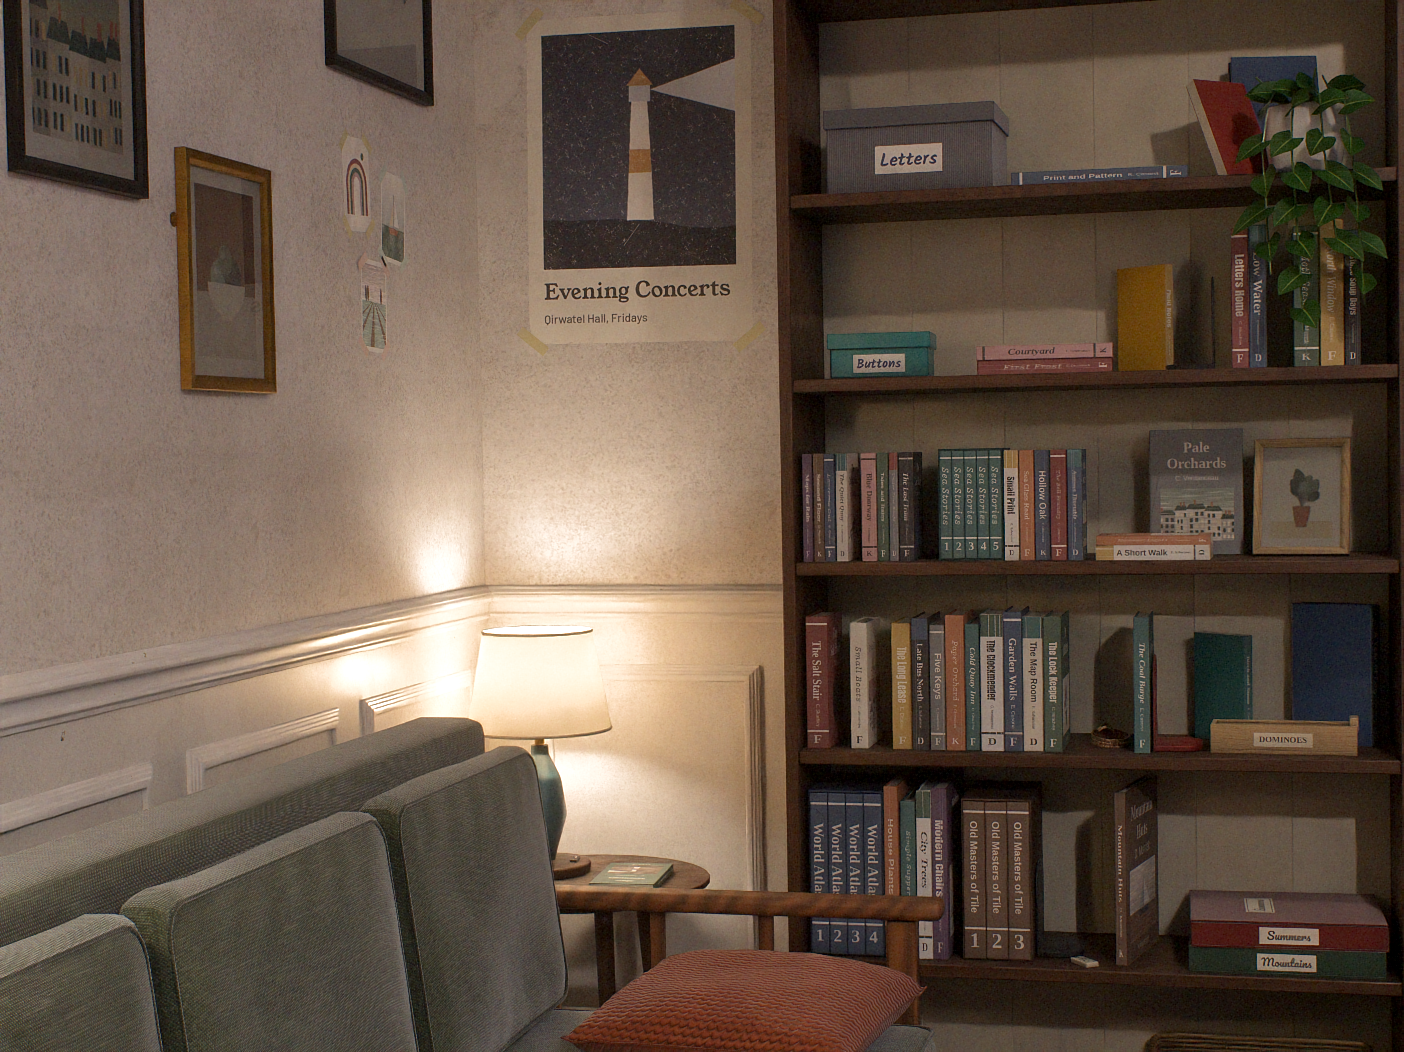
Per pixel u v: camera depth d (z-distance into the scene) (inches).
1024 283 146.06
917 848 139.66
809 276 144.97
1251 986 133.64
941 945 139.55
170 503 111.73
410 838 108.97
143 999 82.09
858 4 142.79
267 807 101.61
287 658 124.17
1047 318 145.78
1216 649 140.79
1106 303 144.79
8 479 97.14
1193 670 144.34
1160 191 133.15
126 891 88.40
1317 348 132.62
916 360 139.09
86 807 102.98
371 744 118.76
